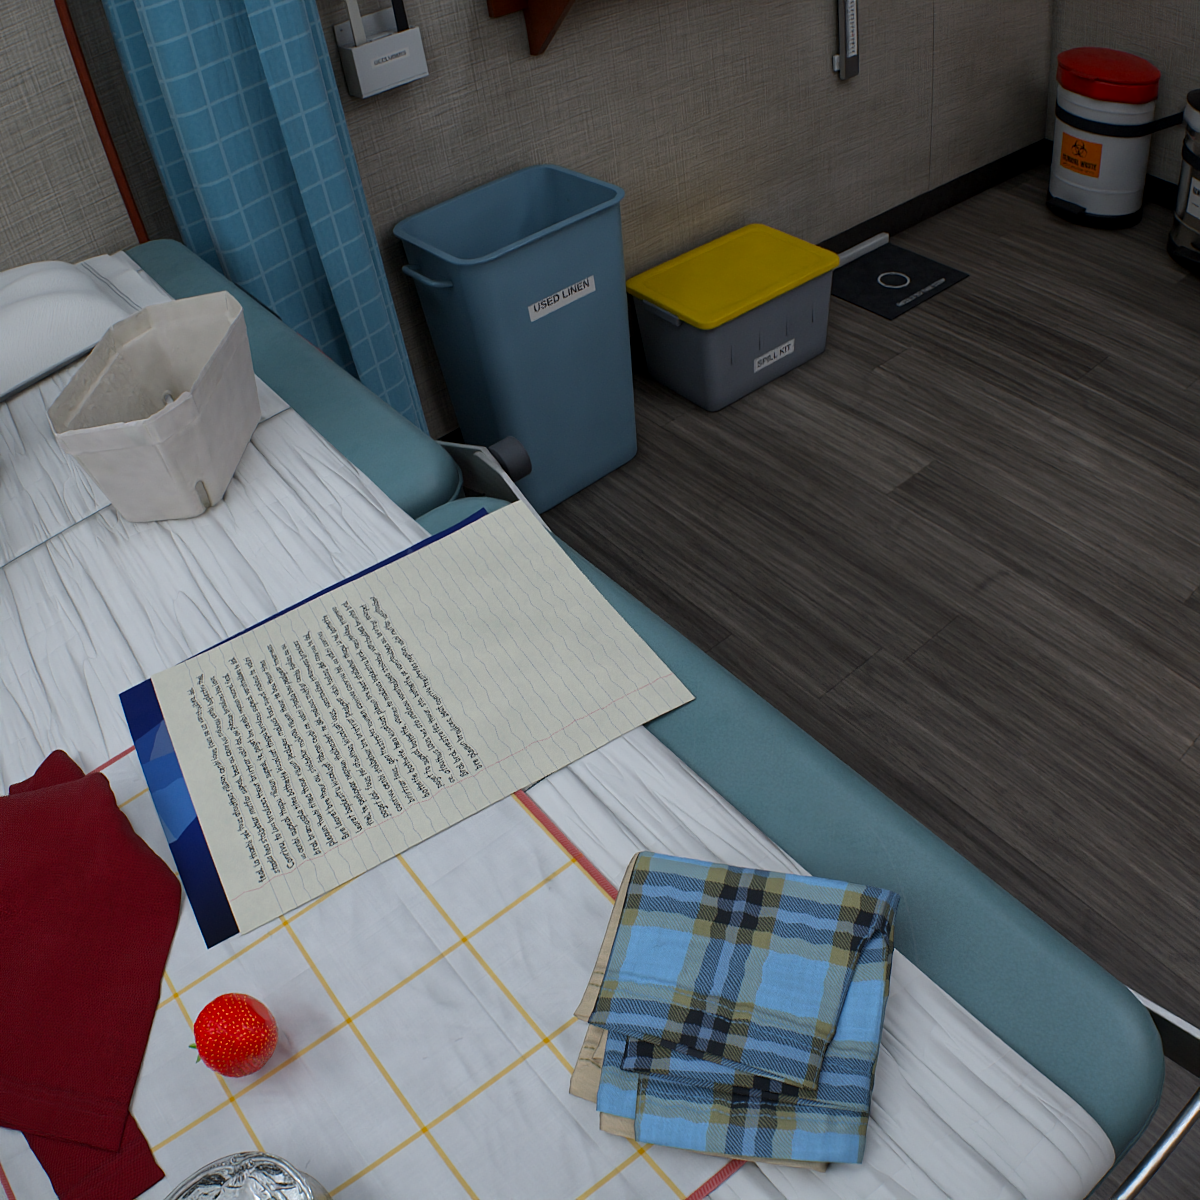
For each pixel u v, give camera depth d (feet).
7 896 1.661
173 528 2.490
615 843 1.702
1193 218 7.536
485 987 1.536
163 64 3.694
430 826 1.760
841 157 7.736
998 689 5.043
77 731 2.031
